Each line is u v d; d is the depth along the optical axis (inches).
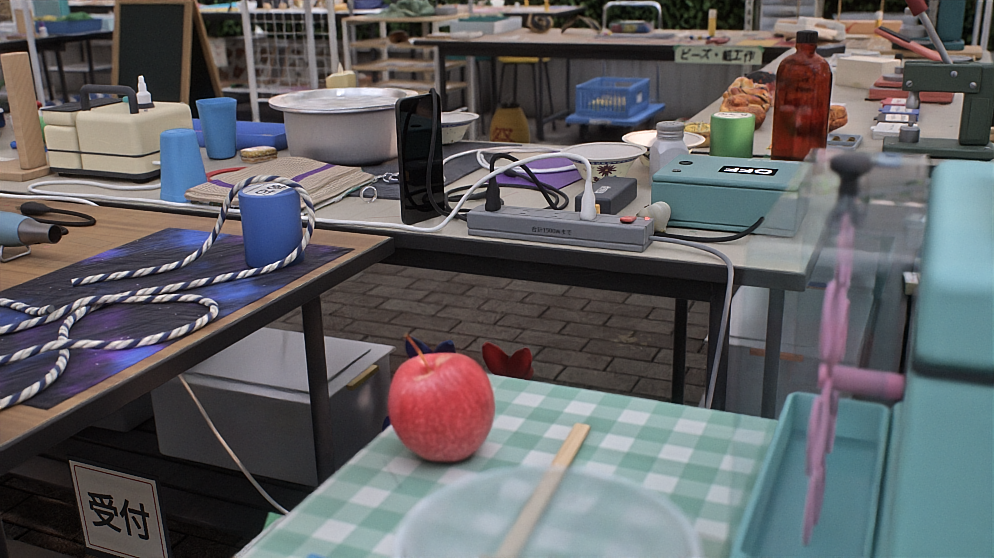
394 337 109.86
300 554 23.35
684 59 136.49
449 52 152.36
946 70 61.78
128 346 35.50
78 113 61.66
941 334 16.06
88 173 62.45
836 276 20.49
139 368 34.05
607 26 233.84
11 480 81.75
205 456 73.59
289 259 43.83
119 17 184.58
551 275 48.86
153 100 182.94
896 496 17.35
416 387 26.28
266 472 71.66
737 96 75.59
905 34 113.55
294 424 69.17
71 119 61.95
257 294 41.03
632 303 118.49
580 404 30.62
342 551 23.43
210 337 36.90
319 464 52.36
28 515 76.56
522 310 117.09
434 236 48.99
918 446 16.78
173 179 56.16
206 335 36.90
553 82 240.79
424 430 26.11
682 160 51.84
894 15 190.14
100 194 58.95
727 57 134.08
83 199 56.81
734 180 47.33
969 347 15.95
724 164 50.69
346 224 51.13
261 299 40.52
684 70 227.10
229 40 262.17
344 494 25.88
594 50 143.03
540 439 28.51
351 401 72.22
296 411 68.73
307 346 50.23
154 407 74.12
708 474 26.43
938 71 61.96
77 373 33.69
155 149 61.62
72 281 42.36
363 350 76.17
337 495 25.84
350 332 111.82
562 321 113.42
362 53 259.65
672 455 27.45
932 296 15.99
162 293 41.30
